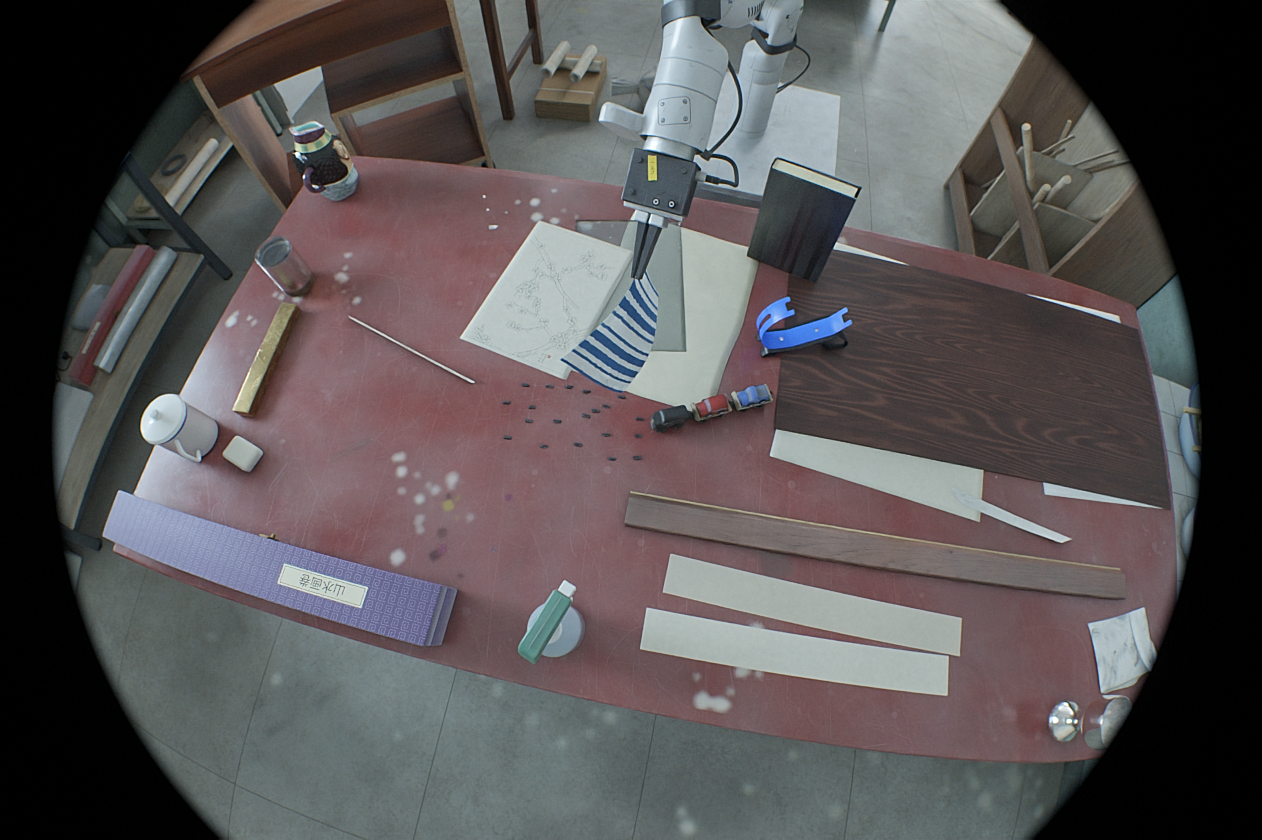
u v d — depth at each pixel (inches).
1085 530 31.29
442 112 84.24
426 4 55.59
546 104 88.71
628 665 28.18
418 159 79.48
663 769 52.61
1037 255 58.51
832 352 35.96
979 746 26.36
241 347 35.68
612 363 26.47
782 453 33.13
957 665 28.16
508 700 55.04
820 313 37.23
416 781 51.46
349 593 26.52
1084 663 27.93
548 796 51.35
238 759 51.04
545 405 34.19
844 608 29.44
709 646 28.59
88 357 60.23
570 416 33.91
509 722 54.16
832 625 29.07
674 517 30.74
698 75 18.17
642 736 53.89
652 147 19.80
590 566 30.22
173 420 29.16
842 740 26.69
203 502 31.14
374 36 56.28
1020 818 49.27
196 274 70.07
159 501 31.06
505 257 38.92
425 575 29.84
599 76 91.17
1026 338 36.94
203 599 57.92
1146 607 29.09
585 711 54.79
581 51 100.35
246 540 27.42
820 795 51.52
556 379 34.95
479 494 31.78
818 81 98.13
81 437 58.40
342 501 31.43
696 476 32.45
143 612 56.75
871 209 83.93
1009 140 66.36
